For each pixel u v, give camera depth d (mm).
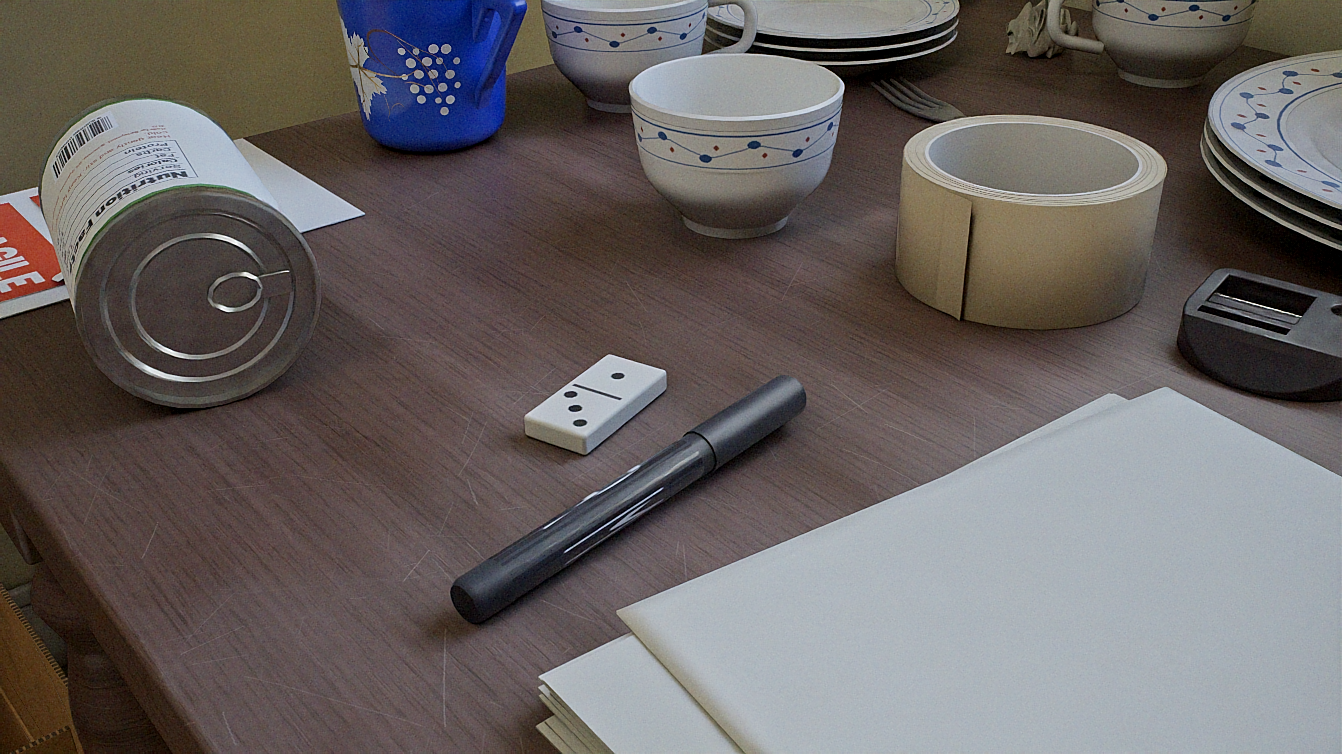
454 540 374
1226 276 477
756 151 513
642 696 301
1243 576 333
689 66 576
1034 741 286
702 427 394
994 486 369
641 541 372
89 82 1245
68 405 443
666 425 425
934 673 305
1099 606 324
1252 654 308
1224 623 318
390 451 415
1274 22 788
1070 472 375
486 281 521
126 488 399
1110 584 331
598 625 341
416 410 436
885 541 348
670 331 481
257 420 432
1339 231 499
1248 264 522
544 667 328
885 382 447
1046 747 284
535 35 1415
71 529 382
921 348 467
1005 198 459
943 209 473
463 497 392
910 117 681
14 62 1197
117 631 347
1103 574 335
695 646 314
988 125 527
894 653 311
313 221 573
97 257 404
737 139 509
